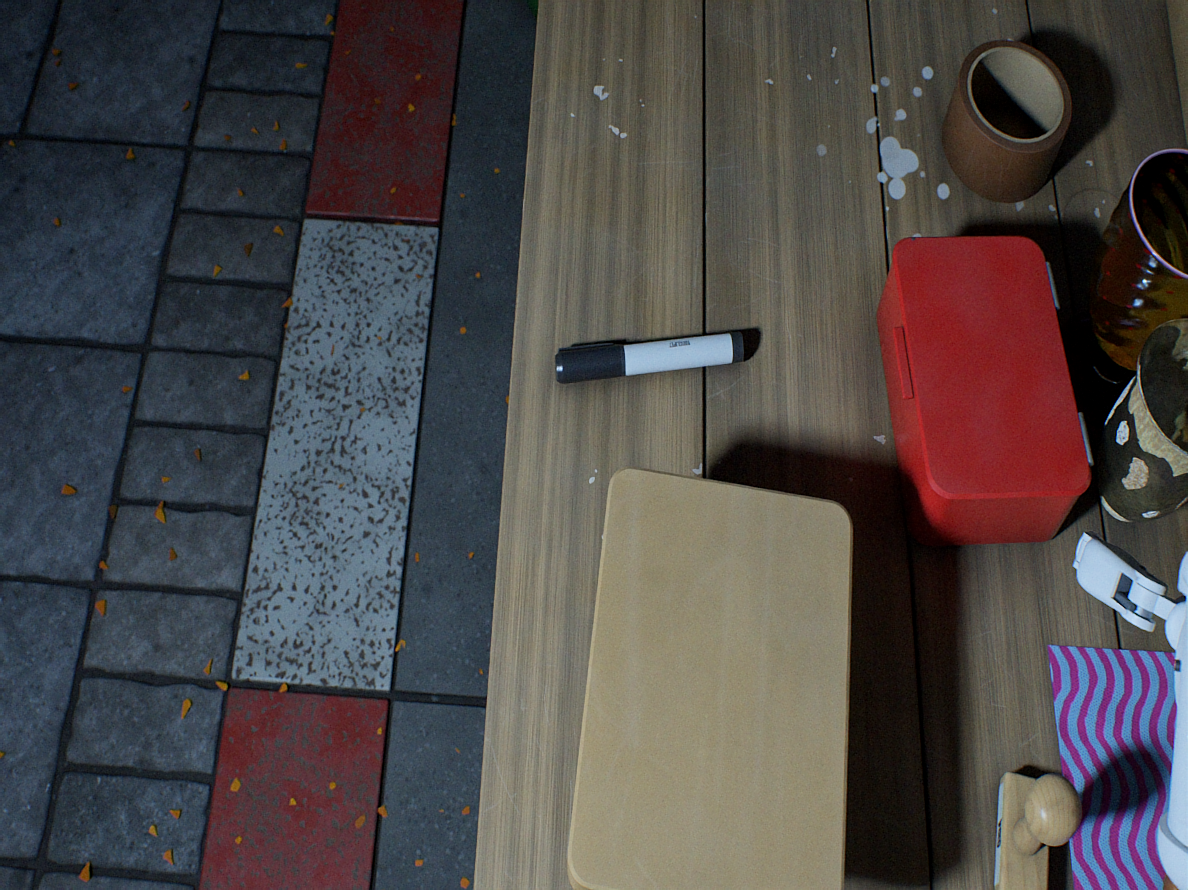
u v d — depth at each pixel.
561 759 0.756
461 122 1.963
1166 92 0.995
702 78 0.980
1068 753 0.768
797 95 0.977
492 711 0.767
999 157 0.909
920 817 0.750
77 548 1.652
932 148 0.960
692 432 0.851
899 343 0.814
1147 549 0.828
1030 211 0.940
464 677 1.597
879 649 0.793
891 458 0.849
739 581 0.709
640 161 0.944
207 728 1.559
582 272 0.901
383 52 2.016
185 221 1.872
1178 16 1.003
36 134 1.933
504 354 1.793
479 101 1.982
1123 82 0.997
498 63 2.015
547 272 0.900
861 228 0.926
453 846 1.510
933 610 0.805
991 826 0.749
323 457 1.715
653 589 0.705
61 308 1.802
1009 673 0.789
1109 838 0.747
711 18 1.006
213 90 1.984
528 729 0.763
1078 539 0.829
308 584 1.639
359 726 1.565
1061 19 1.023
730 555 0.715
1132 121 0.981
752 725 0.675
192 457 1.711
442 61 2.012
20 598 1.619
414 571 1.653
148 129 1.940
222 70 1.994
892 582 0.812
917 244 0.846
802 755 0.669
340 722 1.566
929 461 0.779
